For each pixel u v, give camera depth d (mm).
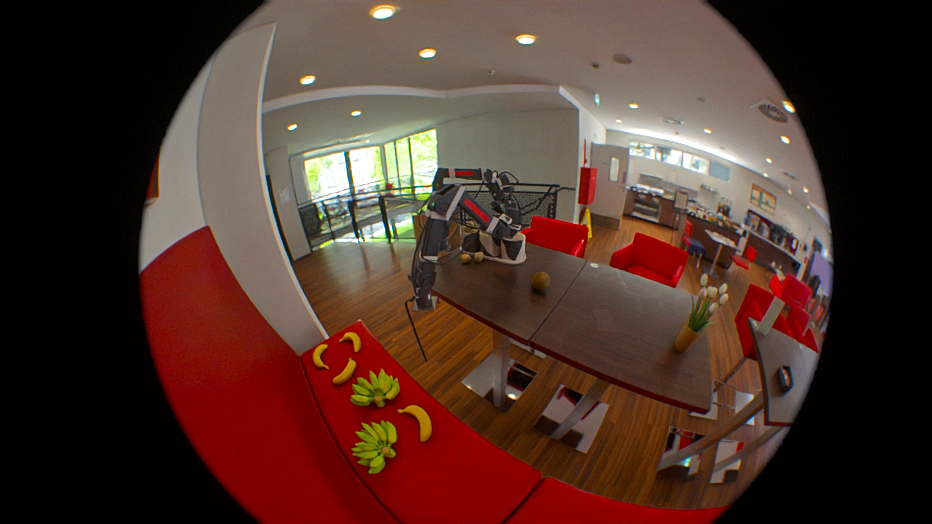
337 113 2107
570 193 3940
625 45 788
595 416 1123
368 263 3330
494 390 1422
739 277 2294
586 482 701
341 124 2771
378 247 3924
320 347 872
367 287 2691
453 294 826
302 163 4268
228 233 491
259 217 636
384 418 628
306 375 749
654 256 1235
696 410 282
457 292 837
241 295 493
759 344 303
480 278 922
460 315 2210
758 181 2073
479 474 461
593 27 693
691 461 474
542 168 4080
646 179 5087
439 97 2560
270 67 437
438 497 372
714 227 2615
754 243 2602
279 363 542
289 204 3070
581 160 3678
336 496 200
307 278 2919
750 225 2688
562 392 1353
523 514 311
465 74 1958
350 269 3163
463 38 1076
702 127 1822
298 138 2499
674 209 2830
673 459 582
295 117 1531
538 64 1607
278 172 2620
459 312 2253
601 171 4209
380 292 2588
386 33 780
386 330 1994
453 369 1613
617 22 523
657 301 700
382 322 2096
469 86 2444
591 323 647
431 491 391
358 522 150
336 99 1592
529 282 882
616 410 1130
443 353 1764
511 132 4108
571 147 3488
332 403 636
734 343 1194
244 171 481
